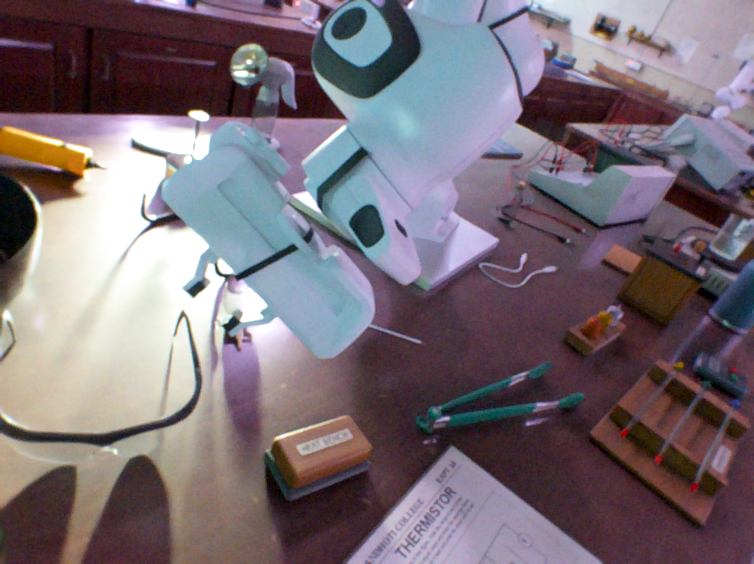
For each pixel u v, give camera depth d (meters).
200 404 0.547
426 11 0.545
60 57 1.857
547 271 1.110
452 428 0.639
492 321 0.877
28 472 0.435
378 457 0.566
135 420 0.507
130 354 0.571
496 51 0.381
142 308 0.635
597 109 6.012
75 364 0.538
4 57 1.740
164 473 0.473
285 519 0.474
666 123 7.065
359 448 0.524
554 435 0.690
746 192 2.808
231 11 2.342
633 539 0.588
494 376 0.753
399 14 0.411
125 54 2.010
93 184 0.824
